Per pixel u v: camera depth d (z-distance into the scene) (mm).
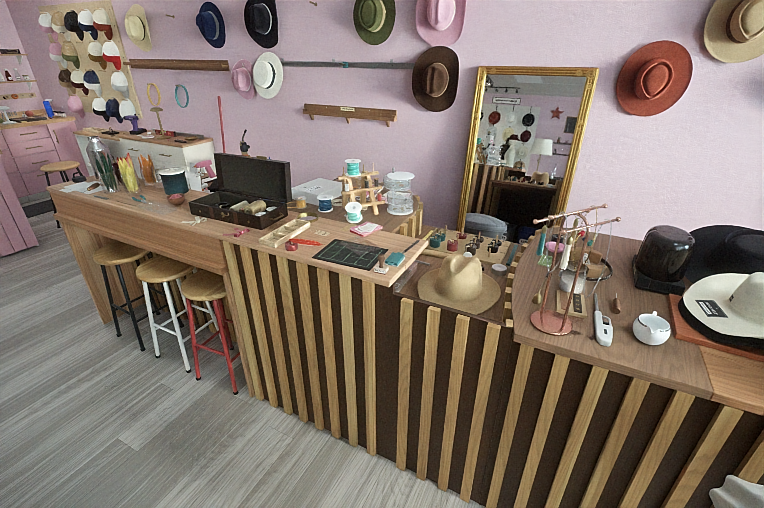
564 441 1251
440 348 1334
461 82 2591
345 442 1838
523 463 1376
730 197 2179
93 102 4418
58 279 3147
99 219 2060
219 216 1738
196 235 1706
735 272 1310
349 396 1661
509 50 2384
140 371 2244
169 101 3985
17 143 4496
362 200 1927
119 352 2385
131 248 2296
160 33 3659
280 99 3330
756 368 1020
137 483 1663
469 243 1728
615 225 2513
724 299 1188
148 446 1818
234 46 3326
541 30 2266
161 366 2280
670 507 1144
